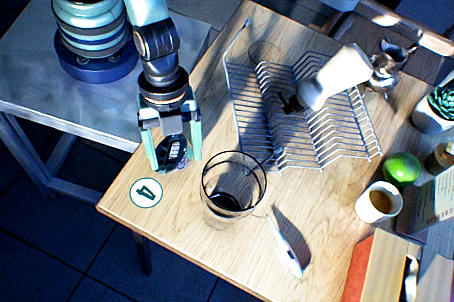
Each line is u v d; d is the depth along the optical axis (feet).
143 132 1.929
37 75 2.746
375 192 2.308
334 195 2.385
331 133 2.592
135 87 2.819
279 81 2.731
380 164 2.536
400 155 2.282
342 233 2.278
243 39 2.862
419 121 2.643
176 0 6.219
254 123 2.475
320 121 2.624
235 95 2.621
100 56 2.620
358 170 2.491
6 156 4.641
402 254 1.960
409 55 2.555
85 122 2.632
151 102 1.756
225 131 2.481
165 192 2.237
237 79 2.591
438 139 2.699
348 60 2.149
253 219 2.239
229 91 2.491
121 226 4.459
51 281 4.091
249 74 2.721
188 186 2.274
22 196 4.452
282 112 2.613
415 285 1.790
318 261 2.181
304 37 2.962
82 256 4.249
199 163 2.352
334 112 2.676
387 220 2.359
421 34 2.904
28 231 4.287
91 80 2.740
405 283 1.913
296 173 2.416
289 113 2.494
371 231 2.311
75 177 4.645
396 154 2.309
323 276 2.146
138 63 2.920
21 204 4.410
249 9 3.013
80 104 2.690
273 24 2.977
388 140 2.634
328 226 2.286
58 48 2.696
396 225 2.328
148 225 2.136
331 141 2.563
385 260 1.933
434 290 1.899
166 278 4.271
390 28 2.988
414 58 3.871
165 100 1.710
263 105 2.601
